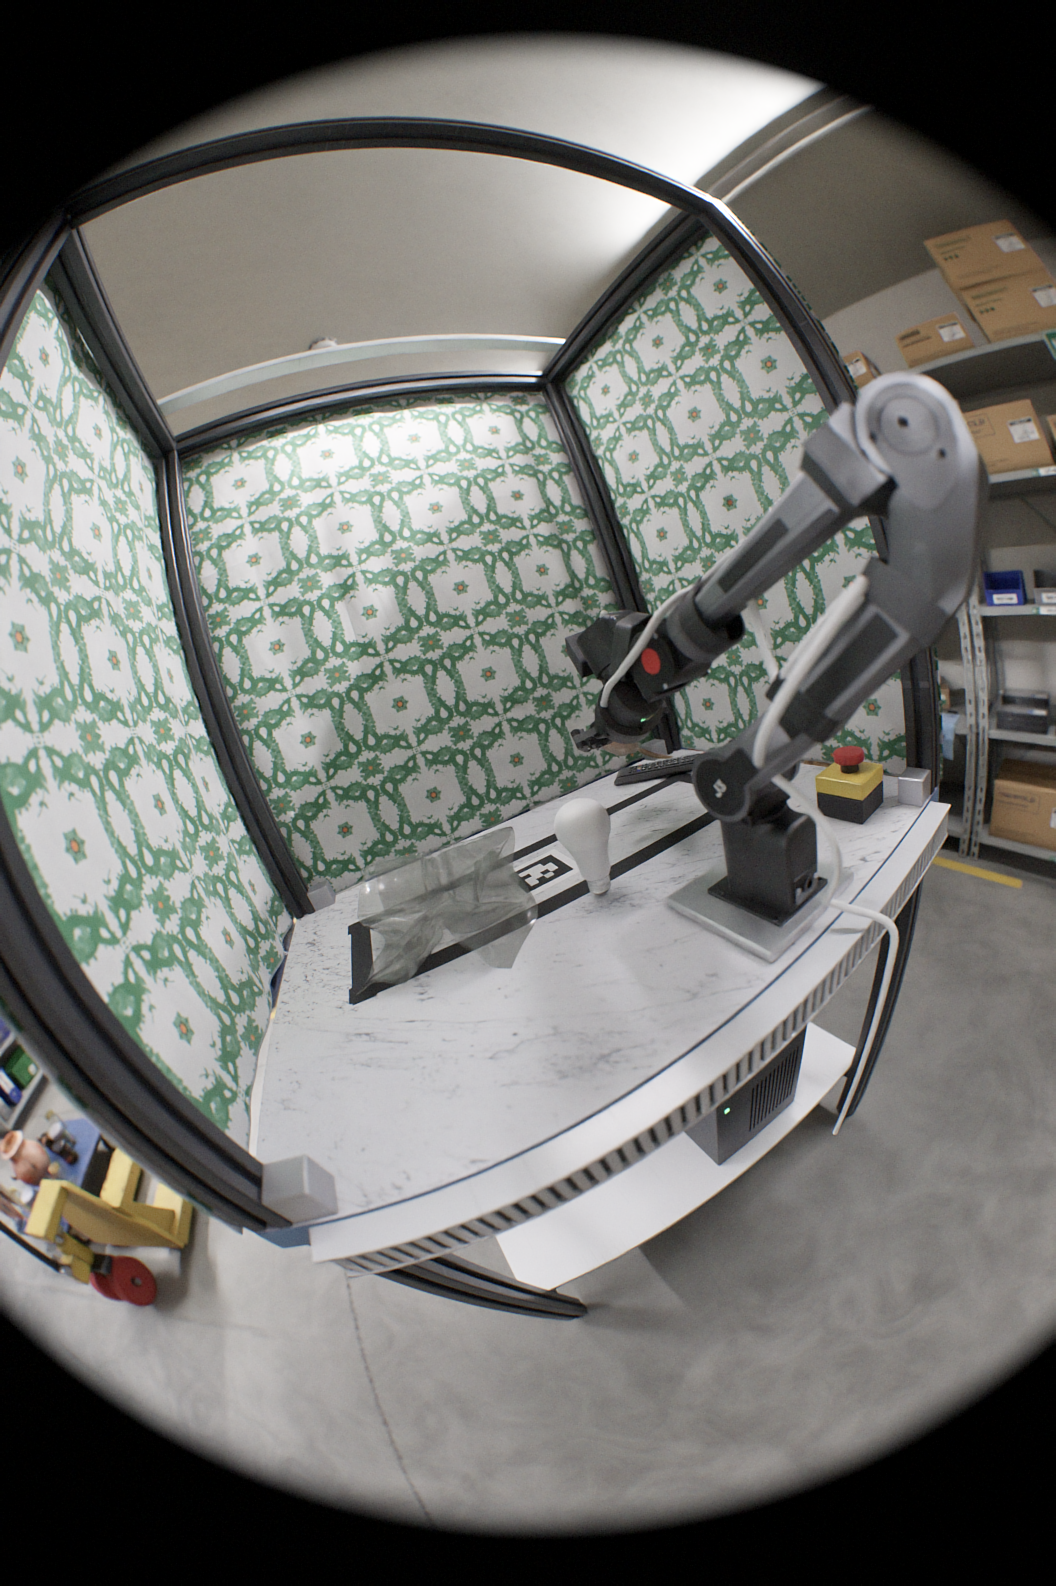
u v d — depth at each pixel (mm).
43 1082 947
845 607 177
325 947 529
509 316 984
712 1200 604
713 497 565
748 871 344
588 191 365
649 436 603
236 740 566
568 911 468
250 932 471
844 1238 374
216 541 525
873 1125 592
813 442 144
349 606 652
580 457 722
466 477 686
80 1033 99
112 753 275
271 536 569
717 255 251
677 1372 214
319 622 632
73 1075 90
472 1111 244
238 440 493
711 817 572
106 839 233
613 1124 213
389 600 679
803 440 378
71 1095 90
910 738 409
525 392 694
